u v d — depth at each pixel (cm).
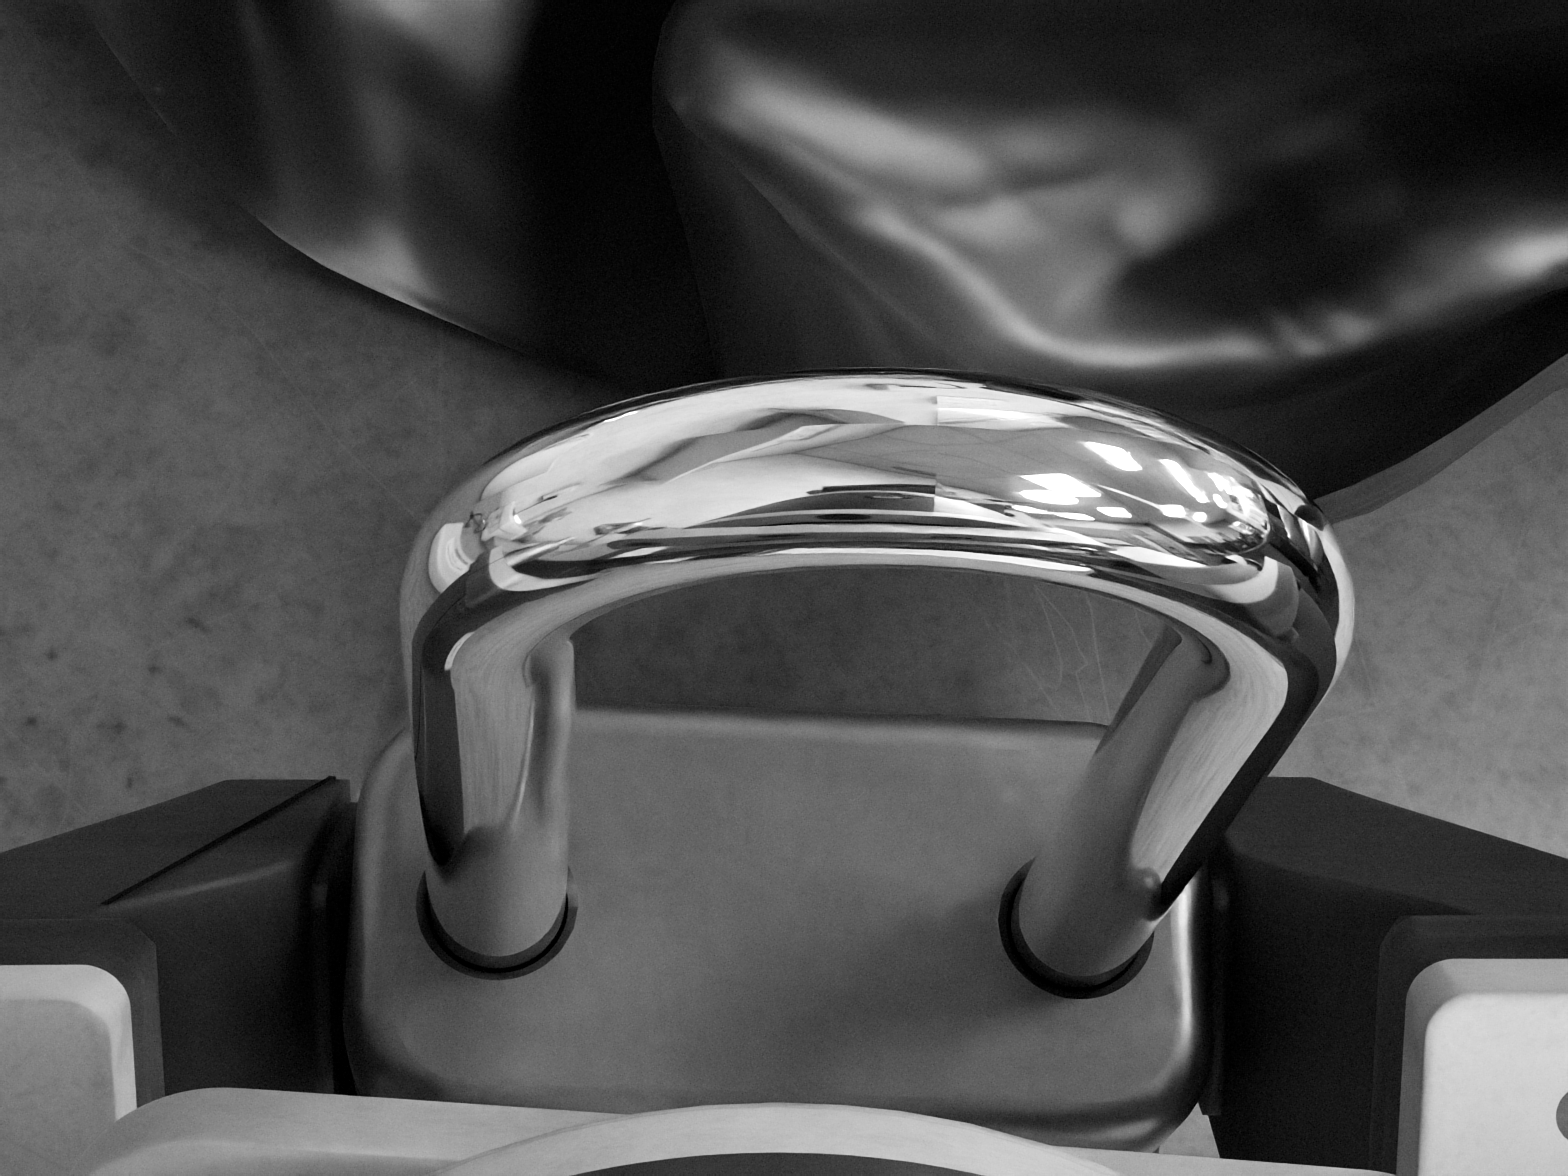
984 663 22.9
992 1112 17.4
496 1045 17.2
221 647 22.3
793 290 20.4
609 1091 17.2
